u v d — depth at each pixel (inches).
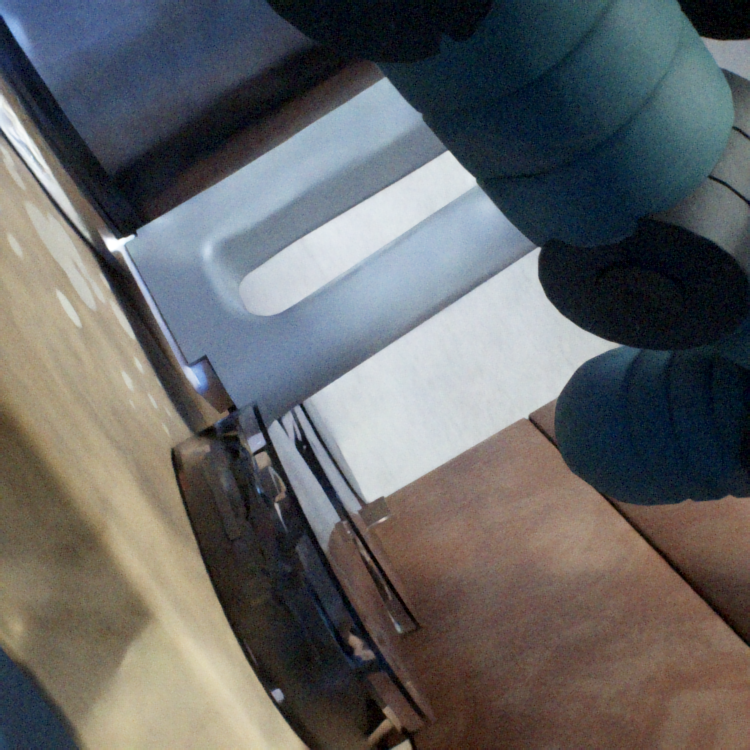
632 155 3.20
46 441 6.75
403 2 2.93
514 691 13.83
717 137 3.32
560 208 3.35
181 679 7.26
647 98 3.17
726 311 3.54
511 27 2.94
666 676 12.80
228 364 11.01
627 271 3.50
